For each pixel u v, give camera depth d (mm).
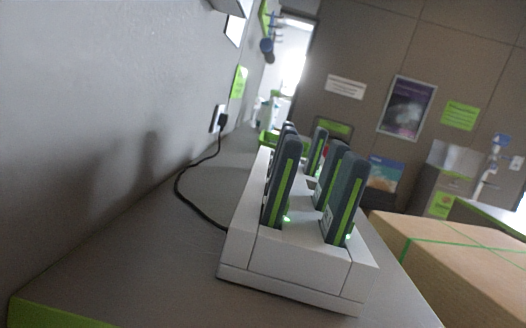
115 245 338
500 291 654
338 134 3871
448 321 680
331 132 3872
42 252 268
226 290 317
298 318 306
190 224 433
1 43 176
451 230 1013
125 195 409
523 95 3637
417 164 3880
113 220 388
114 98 313
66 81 237
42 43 204
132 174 413
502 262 842
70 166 272
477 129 3749
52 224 270
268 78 8361
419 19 3553
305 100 3815
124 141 362
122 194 399
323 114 3834
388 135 3832
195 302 288
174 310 272
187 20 452
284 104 8471
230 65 888
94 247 325
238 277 324
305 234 344
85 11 236
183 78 509
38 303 241
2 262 225
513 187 3858
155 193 501
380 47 3635
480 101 3681
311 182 601
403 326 341
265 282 323
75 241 316
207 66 639
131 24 305
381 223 928
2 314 241
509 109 3678
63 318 241
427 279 748
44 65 211
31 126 215
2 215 212
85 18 238
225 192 595
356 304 322
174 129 540
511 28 3505
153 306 270
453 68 3628
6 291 238
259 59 1669
